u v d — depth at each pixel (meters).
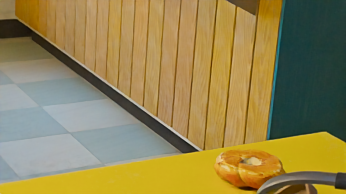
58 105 3.484
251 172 1.100
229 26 2.577
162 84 2.996
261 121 2.480
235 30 2.550
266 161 1.135
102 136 3.197
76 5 3.599
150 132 3.269
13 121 3.282
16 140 3.108
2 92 3.587
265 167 1.117
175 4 2.854
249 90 2.525
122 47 3.250
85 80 3.815
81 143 3.120
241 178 1.104
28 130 3.205
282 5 2.333
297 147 1.264
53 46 4.117
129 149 3.096
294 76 2.427
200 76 2.759
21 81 3.739
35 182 1.090
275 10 2.364
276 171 1.110
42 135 3.167
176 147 3.130
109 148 3.092
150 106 3.095
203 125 2.775
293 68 2.415
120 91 3.340
